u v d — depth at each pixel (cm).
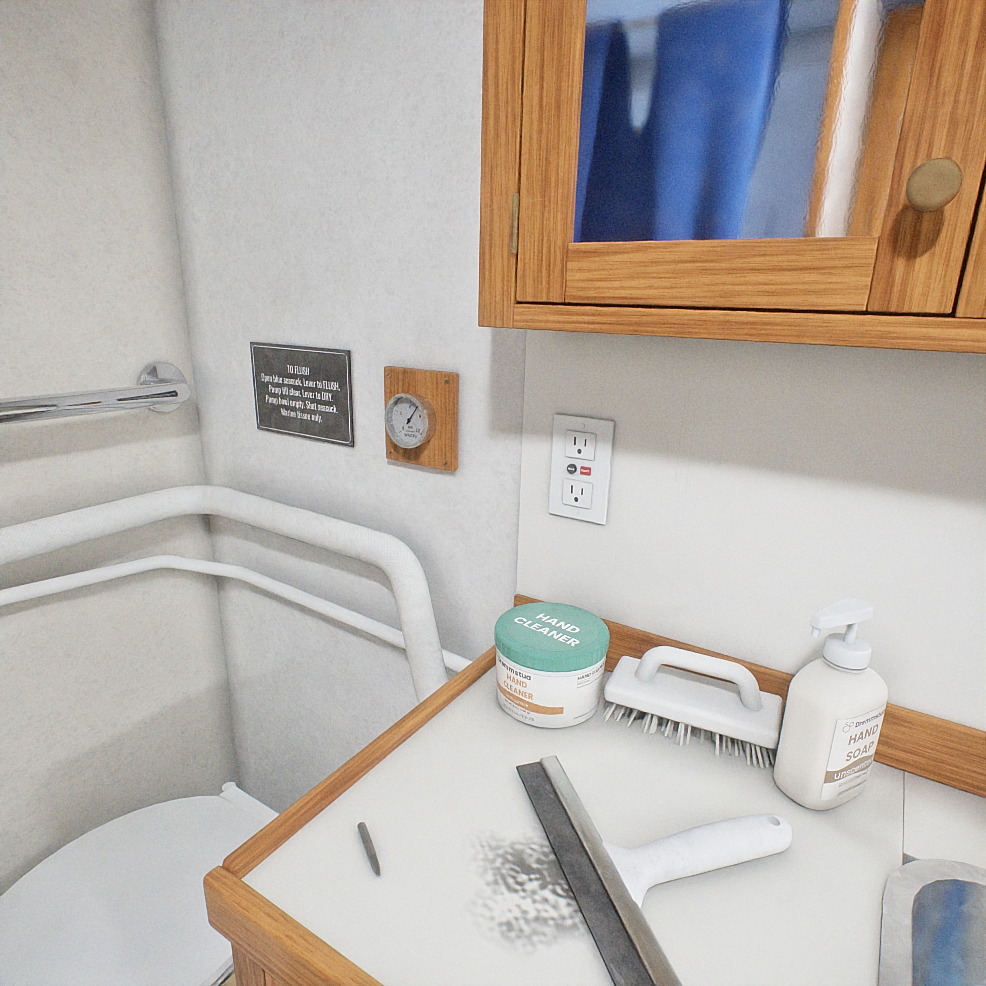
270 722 115.5
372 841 49.2
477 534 79.9
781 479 58.8
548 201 49.7
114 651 100.3
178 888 86.4
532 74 48.0
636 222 47.1
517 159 50.3
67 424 88.8
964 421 50.5
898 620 56.4
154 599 104.5
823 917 44.2
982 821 52.9
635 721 64.4
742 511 61.3
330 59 74.8
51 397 79.3
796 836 50.9
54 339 85.5
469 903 44.4
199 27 84.6
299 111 79.0
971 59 35.0
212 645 115.7
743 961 41.0
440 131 69.4
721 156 43.2
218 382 100.2
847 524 56.7
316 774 111.5
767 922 43.7
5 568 85.5
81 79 82.9
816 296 41.6
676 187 45.1
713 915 44.1
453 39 66.1
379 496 87.4
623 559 69.3
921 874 47.3
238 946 43.6
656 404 63.3
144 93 89.6
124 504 91.1
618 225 47.9
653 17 43.3
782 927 43.4
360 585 93.8
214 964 77.3
